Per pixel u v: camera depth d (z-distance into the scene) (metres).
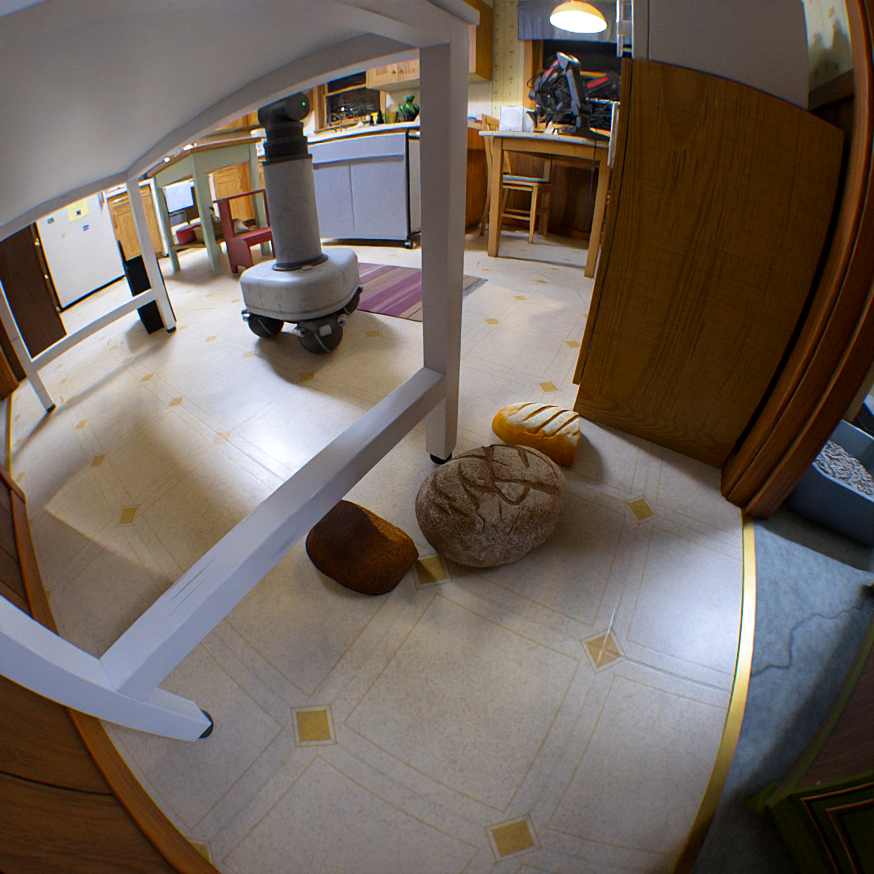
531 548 0.541
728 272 0.492
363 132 2.381
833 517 0.513
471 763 0.332
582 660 0.435
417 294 1.463
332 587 0.530
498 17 1.683
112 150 0.477
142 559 0.526
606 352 0.732
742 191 0.393
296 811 0.263
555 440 0.704
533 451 0.634
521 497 0.543
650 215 0.520
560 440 0.701
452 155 0.373
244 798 0.262
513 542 0.512
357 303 1.267
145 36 0.127
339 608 0.503
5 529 0.392
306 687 0.404
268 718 0.361
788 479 0.513
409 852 0.233
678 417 0.713
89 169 0.529
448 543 0.523
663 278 0.575
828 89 0.178
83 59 0.099
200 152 1.457
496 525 0.516
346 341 1.152
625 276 0.616
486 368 1.022
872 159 0.151
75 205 1.725
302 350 1.114
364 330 1.213
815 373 0.404
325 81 0.394
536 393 0.932
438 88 0.315
